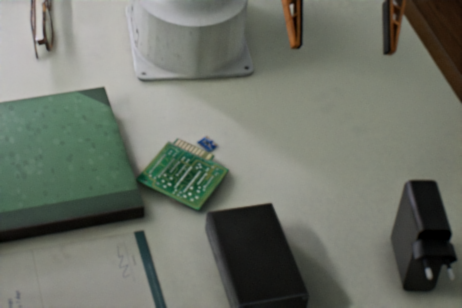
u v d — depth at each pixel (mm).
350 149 1085
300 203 1026
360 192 1040
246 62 1178
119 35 1216
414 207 918
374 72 1180
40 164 1033
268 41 1216
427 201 921
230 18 1127
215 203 1023
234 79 1163
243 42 1203
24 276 947
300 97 1144
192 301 933
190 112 1120
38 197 1000
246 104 1133
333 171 1060
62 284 941
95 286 941
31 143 1055
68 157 1042
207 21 1121
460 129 1113
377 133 1105
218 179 1036
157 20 1126
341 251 982
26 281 943
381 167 1067
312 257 975
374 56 1201
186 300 934
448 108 1138
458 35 2420
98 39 1209
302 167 1063
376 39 1225
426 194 927
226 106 1129
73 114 1089
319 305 934
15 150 1047
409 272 932
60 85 1146
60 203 995
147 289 940
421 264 899
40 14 1241
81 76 1159
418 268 928
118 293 936
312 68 1182
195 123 1107
